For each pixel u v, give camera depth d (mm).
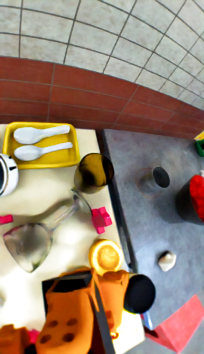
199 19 218
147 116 507
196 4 190
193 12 205
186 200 338
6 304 131
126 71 326
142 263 265
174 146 592
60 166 304
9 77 261
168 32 247
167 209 383
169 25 232
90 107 410
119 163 412
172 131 652
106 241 243
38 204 262
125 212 329
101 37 242
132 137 505
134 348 438
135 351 423
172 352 430
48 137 362
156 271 261
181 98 452
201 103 498
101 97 386
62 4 173
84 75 313
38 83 299
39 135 332
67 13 188
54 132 323
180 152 587
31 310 141
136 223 322
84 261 230
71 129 381
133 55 290
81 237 258
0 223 181
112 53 278
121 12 203
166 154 533
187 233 357
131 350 426
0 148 290
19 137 309
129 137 498
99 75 322
